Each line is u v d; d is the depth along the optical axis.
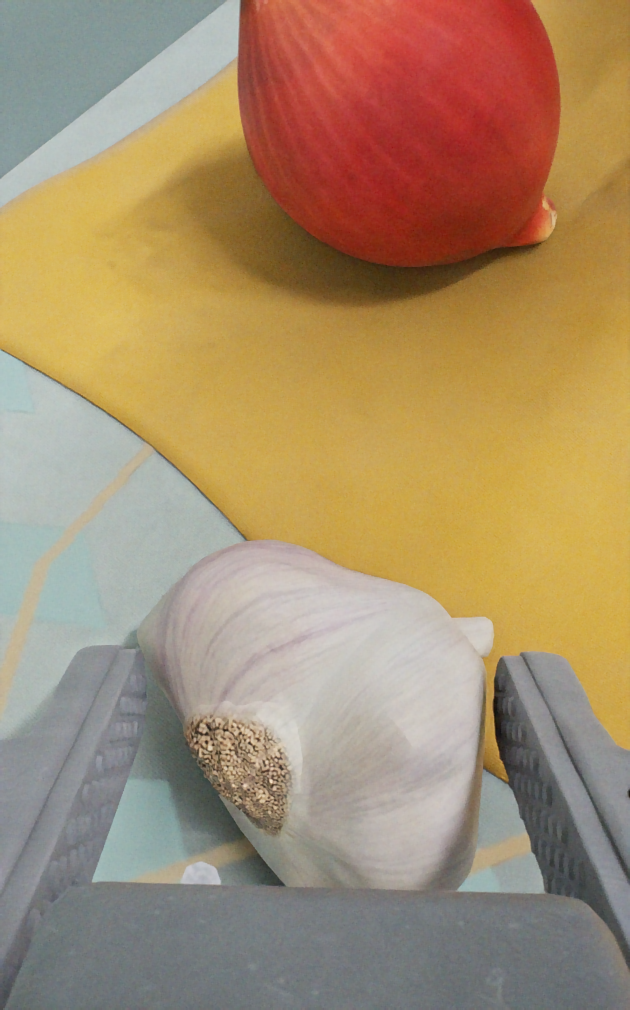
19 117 0.344
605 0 0.303
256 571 0.160
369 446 0.233
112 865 0.193
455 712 0.149
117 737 0.149
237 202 0.274
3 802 0.121
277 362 0.247
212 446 0.236
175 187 0.279
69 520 0.231
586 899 0.112
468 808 0.149
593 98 0.283
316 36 0.202
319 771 0.153
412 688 0.150
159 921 0.053
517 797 0.152
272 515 0.226
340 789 0.150
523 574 0.214
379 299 0.254
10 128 0.344
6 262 0.268
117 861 0.193
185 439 0.238
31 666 0.214
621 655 0.204
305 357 0.247
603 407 0.233
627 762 0.130
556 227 0.261
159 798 0.198
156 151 0.286
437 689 0.150
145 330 0.255
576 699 0.149
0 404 0.248
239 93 0.225
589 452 0.228
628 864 0.109
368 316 0.252
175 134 0.288
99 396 0.246
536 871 0.186
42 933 0.053
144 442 0.240
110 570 0.224
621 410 0.232
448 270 0.257
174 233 0.270
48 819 0.119
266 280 0.260
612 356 0.240
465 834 0.148
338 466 0.231
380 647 0.155
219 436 0.238
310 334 0.251
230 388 0.244
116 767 0.150
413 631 0.158
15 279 0.265
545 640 0.207
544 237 0.252
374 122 0.203
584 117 0.279
